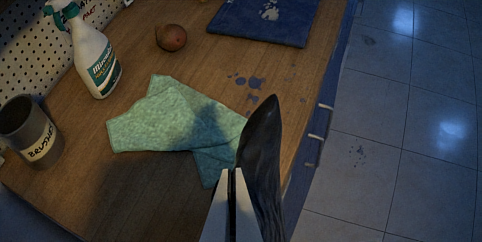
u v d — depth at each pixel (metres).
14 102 0.602
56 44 0.769
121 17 0.927
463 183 1.406
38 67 0.734
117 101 0.730
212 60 0.771
